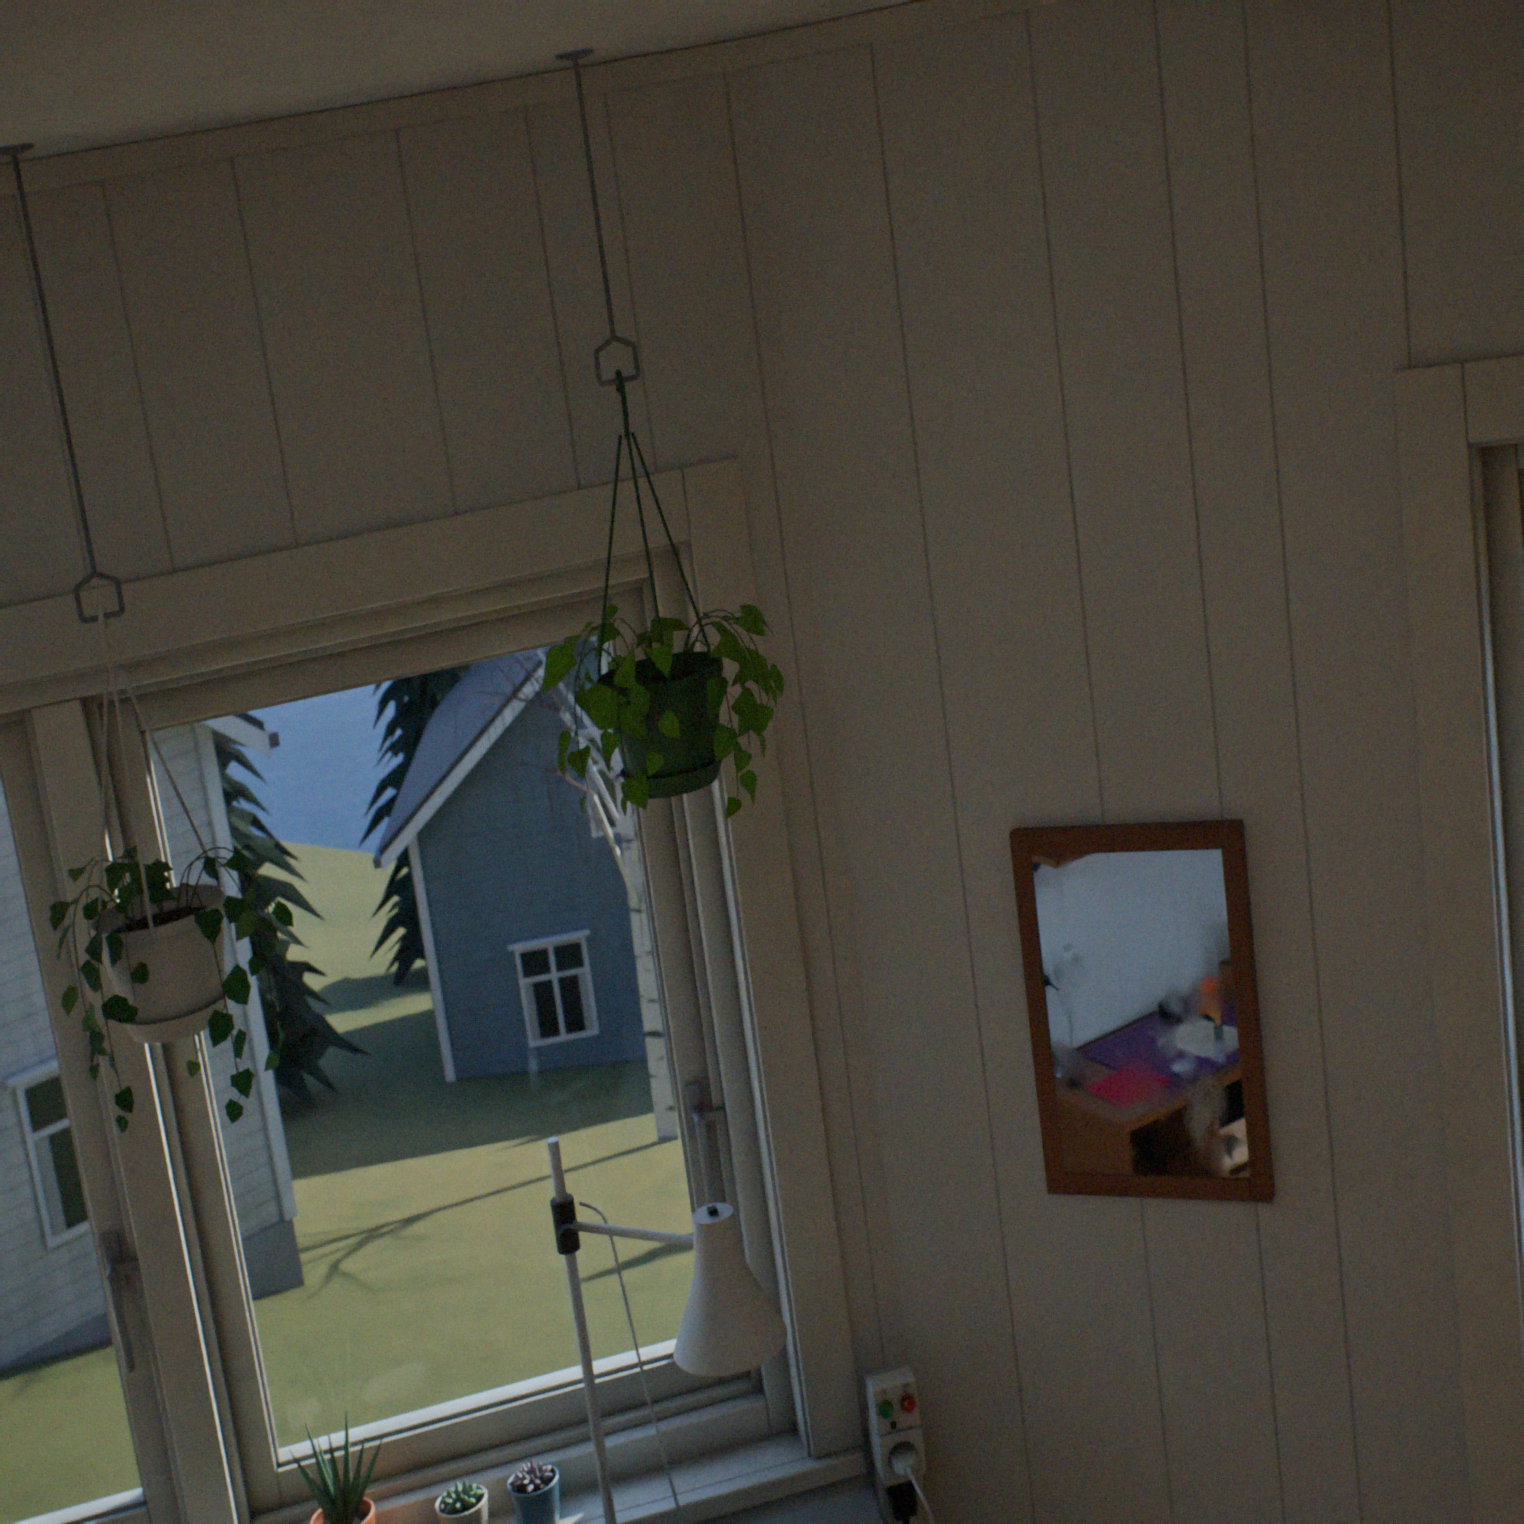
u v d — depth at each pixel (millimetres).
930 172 2636
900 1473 2943
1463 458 2453
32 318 2577
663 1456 2936
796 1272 2970
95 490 2624
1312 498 2543
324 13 1479
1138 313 2574
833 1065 2944
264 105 2316
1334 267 2474
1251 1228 2786
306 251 2627
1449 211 2412
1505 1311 2664
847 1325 2999
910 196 2653
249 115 2440
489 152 2650
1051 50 2545
